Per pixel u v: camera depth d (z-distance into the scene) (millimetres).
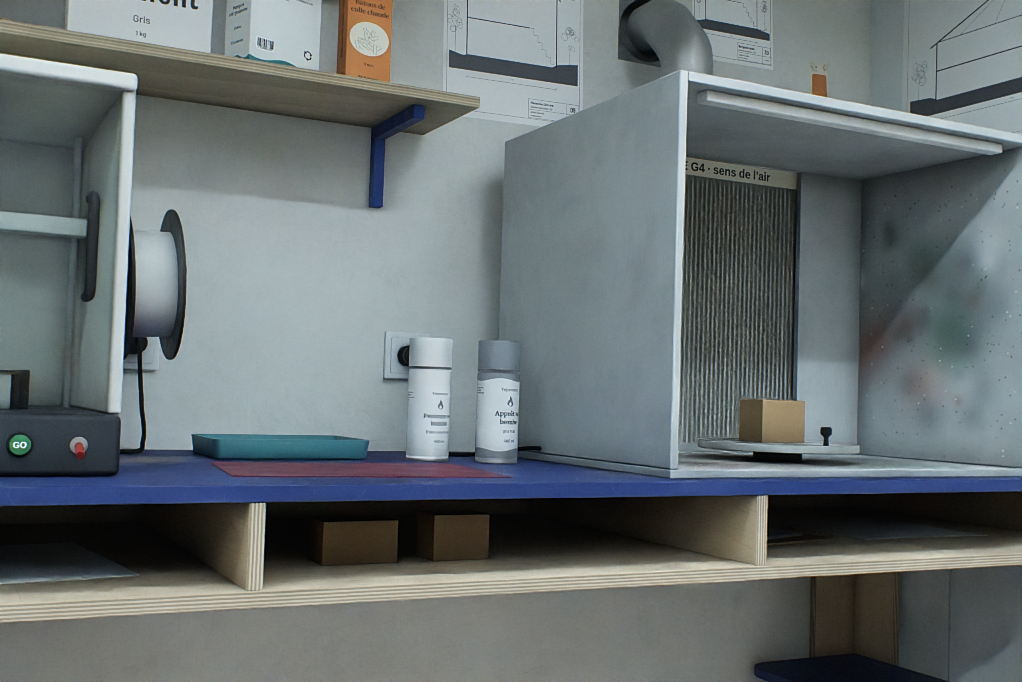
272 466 1505
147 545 1550
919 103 2437
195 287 1881
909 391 2092
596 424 1714
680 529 1697
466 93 2113
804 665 2343
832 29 2527
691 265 2058
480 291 2117
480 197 2122
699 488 1498
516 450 1777
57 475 1257
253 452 1662
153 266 1445
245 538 1241
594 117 1765
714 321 2122
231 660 1891
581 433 1753
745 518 1564
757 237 2128
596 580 1423
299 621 1945
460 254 2100
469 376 2102
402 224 2050
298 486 1254
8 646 1739
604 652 2217
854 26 2557
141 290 1436
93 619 1795
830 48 2523
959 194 2012
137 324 1457
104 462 1277
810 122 1716
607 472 1626
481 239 2121
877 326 2171
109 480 1231
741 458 1904
